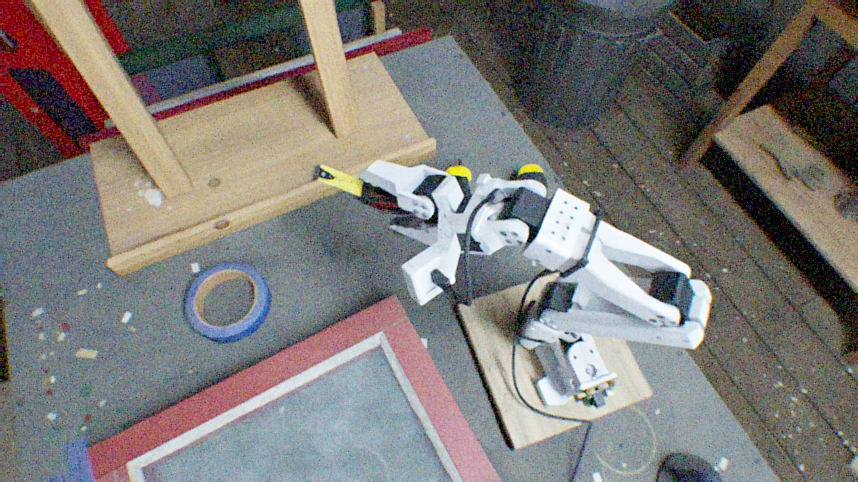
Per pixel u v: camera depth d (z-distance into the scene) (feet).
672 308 1.152
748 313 5.081
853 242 4.702
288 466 1.709
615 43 4.833
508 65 6.740
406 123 2.394
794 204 4.898
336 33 1.958
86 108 4.501
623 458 1.750
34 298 1.975
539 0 5.051
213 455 1.718
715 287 5.217
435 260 1.145
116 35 4.545
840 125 5.445
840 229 4.770
